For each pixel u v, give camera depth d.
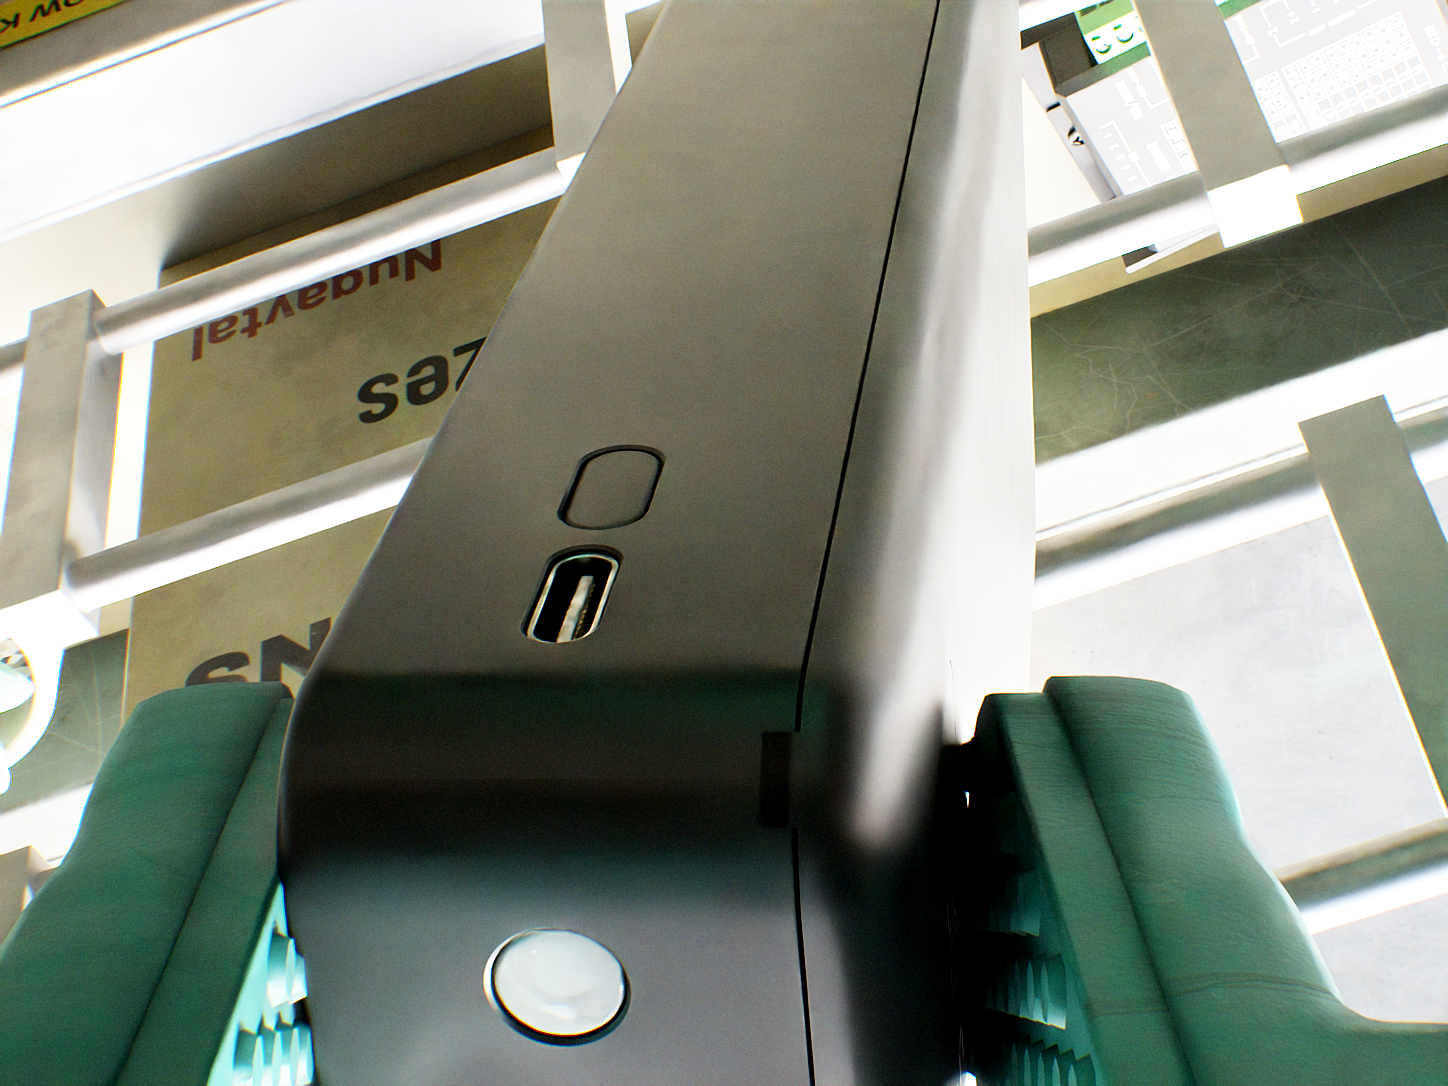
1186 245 0.600
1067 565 0.350
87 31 0.506
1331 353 0.607
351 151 0.584
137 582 0.414
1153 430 0.611
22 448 0.439
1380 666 1.679
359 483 0.409
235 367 0.564
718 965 0.112
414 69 0.509
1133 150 0.579
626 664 0.115
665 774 0.111
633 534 0.126
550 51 0.468
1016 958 0.121
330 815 0.112
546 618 0.122
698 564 0.123
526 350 0.148
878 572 0.123
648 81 0.192
